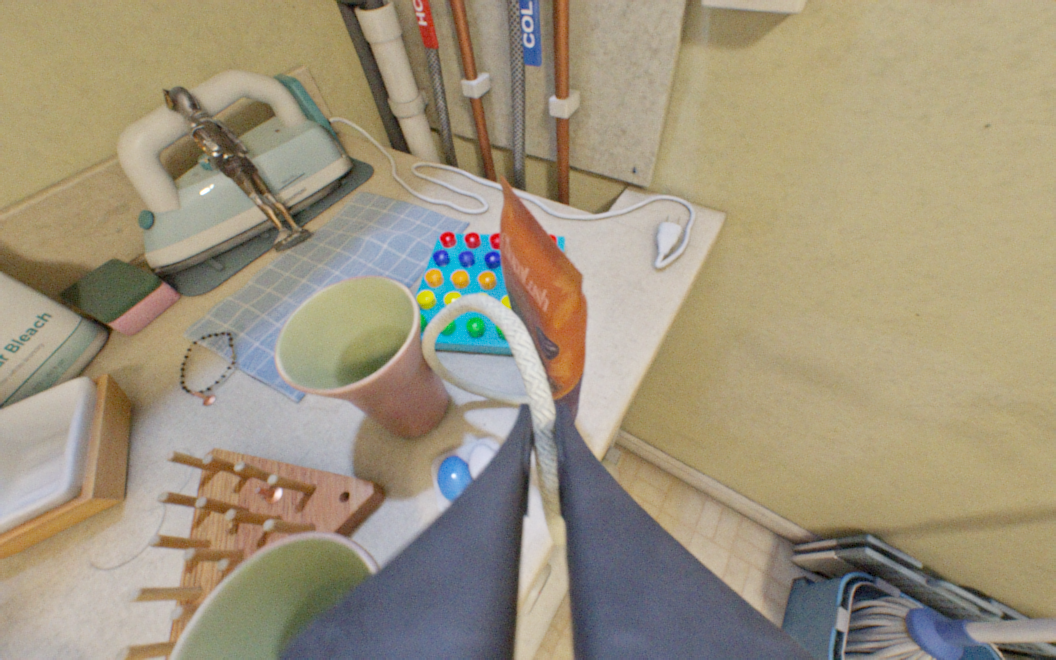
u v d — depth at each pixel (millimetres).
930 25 257
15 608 262
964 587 735
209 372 365
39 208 395
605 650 54
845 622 709
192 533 261
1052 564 562
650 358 337
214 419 335
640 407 940
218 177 428
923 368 445
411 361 229
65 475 264
